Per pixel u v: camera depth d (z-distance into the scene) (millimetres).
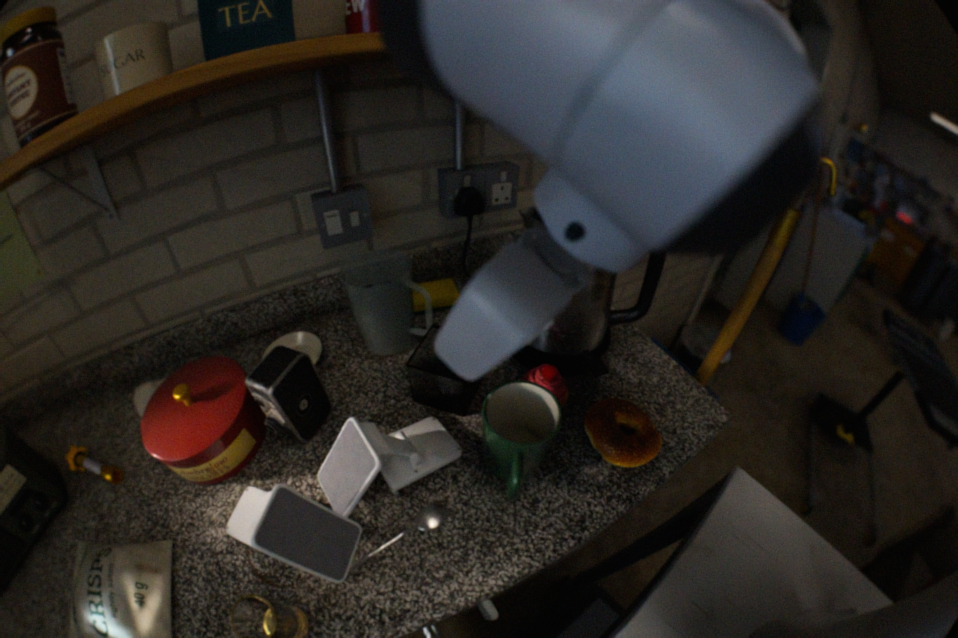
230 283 500
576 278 251
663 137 70
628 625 218
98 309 381
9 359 282
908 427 1125
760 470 1173
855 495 943
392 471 352
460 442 411
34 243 255
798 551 231
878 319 2048
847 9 685
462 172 543
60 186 250
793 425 1326
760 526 267
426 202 596
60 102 148
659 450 378
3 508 143
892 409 1264
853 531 816
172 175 353
